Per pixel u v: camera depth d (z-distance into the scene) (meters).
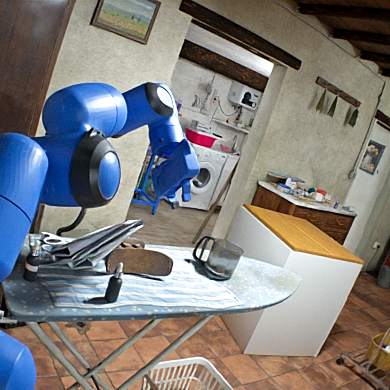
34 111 1.190
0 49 1.061
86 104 0.606
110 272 1.007
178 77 5.114
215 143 5.810
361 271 5.188
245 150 3.503
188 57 4.138
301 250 2.253
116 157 0.595
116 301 0.901
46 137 0.586
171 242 3.888
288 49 3.147
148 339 2.227
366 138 4.222
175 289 1.066
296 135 3.571
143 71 2.562
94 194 0.549
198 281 1.164
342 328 3.213
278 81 3.289
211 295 1.103
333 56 3.465
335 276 2.408
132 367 1.935
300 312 2.418
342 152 4.061
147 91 0.888
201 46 4.129
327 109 3.676
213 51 4.229
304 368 2.431
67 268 0.965
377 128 4.936
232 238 2.911
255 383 2.128
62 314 0.779
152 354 2.101
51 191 0.555
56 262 0.937
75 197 0.551
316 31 3.238
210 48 4.081
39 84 1.166
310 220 3.332
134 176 2.827
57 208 2.593
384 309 3.996
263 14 2.888
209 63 4.278
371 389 2.374
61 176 0.544
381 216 4.935
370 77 3.882
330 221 3.516
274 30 3.000
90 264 0.946
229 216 3.552
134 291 0.978
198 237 4.037
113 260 1.005
